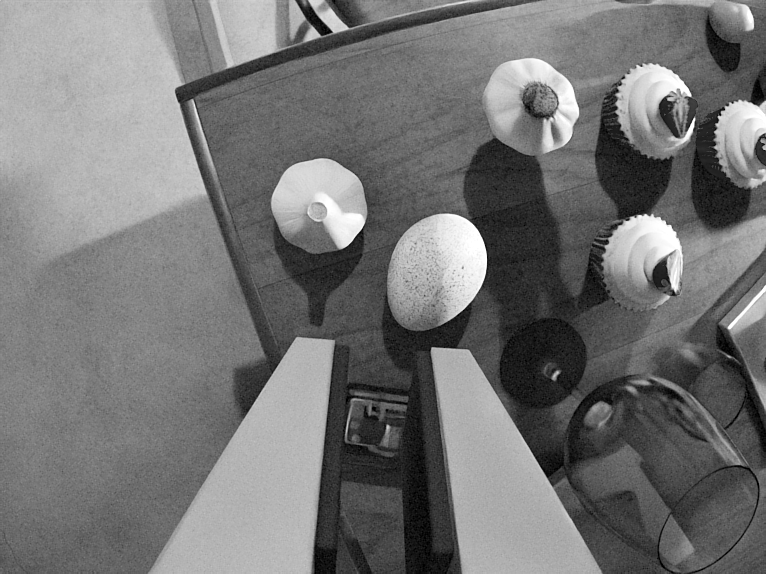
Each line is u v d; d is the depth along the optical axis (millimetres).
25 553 835
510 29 373
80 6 665
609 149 397
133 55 691
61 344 765
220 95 367
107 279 752
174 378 790
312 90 372
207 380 795
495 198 398
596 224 408
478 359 422
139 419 799
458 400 66
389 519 445
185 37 690
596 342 428
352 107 377
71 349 768
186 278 763
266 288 397
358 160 385
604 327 426
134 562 852
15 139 696
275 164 380
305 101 373
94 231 737
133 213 737
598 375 434
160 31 687
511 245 406
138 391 790
